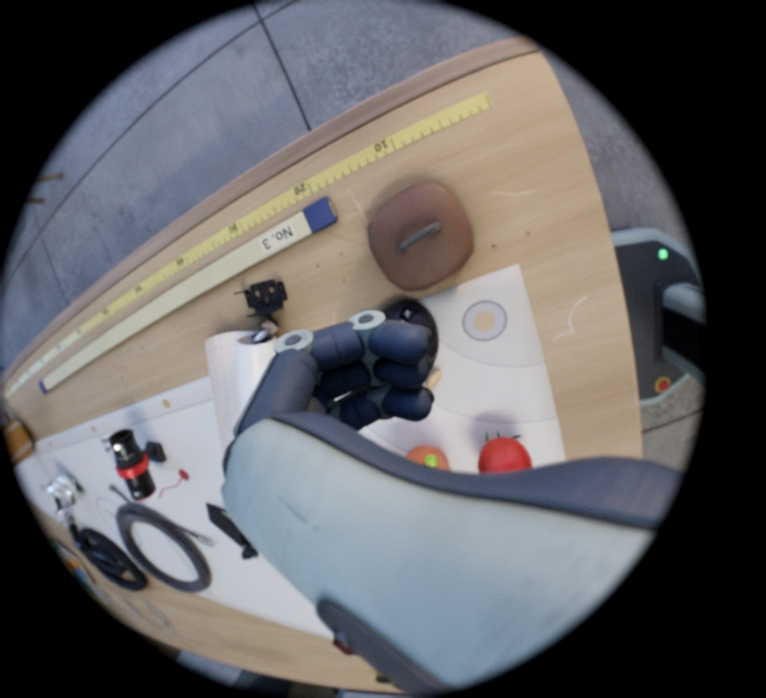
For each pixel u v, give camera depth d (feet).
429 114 0.932
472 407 1.211
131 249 4.582
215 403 1.337
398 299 1.153
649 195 2.690
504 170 0.930
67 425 2.079
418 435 1.314
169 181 4.048
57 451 2.279
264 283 1.267
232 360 1.387
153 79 3.611
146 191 4.191
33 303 5.771
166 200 4.153
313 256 1.185
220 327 1.403
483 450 1.121
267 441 0.165
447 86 0.890
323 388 0.336
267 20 3.053
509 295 1.047
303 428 0.167
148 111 3.786
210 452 1.692
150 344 1.557
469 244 0.941
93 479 2.219
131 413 1.784
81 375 1.823
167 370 1.582
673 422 3.309
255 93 3.397
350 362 0.313
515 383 1.137
